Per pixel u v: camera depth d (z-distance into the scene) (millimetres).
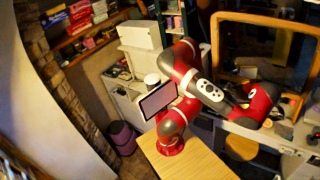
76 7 1290
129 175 2036
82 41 1542
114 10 1610
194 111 983
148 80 835
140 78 1762
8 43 758
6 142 811
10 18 722
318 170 902
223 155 2021
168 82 902
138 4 1806
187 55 715
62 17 1233
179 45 717
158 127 994
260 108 556
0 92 782
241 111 570
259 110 555
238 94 745
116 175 1927
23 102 924
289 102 1190
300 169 1016
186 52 711
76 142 1358
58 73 1212
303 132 971
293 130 1006
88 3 1377
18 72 856
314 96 1087
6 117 840
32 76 939
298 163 1051
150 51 1361
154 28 1302
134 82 1756
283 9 2805
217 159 1078
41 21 1097
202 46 1282
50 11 1137
